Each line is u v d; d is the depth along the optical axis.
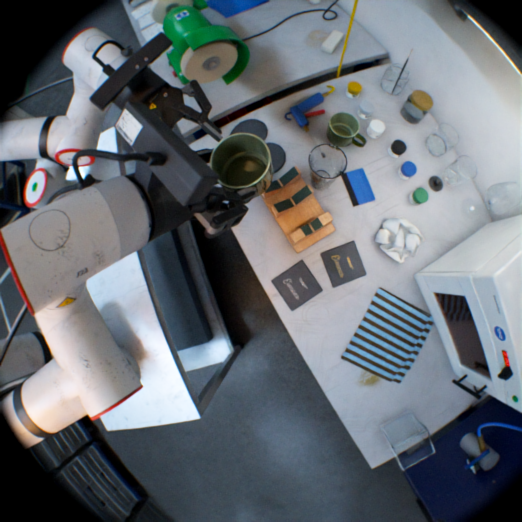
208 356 1.380
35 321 1.603
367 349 0.741
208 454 1.570
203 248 1.619
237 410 1.584
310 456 1.570
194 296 1.333
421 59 0.642
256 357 1.596
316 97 0.748
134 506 1.399
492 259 0.461
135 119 0.203
